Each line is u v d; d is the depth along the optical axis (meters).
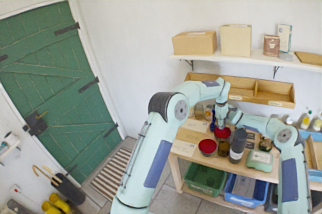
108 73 1.693
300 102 0.781
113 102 1.990
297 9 0.535
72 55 1.419
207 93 0.525
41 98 1.205
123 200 0.335
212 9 0.801
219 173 1.400
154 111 0.420
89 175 1.801
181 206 1.307
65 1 1.197
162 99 0.408
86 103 1.666
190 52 0.847
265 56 0.665
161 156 0.376
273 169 0.688
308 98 0.734
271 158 0.681
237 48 0.704
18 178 0.994
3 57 0.824
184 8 0.885
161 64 1.246
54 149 1.362
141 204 0.337
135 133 2.153
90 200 1.486
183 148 0.986
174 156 1.069
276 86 0.825
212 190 1.124
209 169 1.469
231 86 1.013
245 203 1.008
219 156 0.871
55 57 1.264
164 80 1.327
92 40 1.518
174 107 0.394
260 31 0.723
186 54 0.867
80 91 1.551
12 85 0.952
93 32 1.440
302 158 0.323
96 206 1.417
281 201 0.287
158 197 1.435
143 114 1.779
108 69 1.652
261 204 1.012
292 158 0.337
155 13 1.005
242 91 0.942
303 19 0.542
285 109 0.872
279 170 0.366
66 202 1.433
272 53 0.646
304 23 0.549
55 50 1.249
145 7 1.012
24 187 1.038
